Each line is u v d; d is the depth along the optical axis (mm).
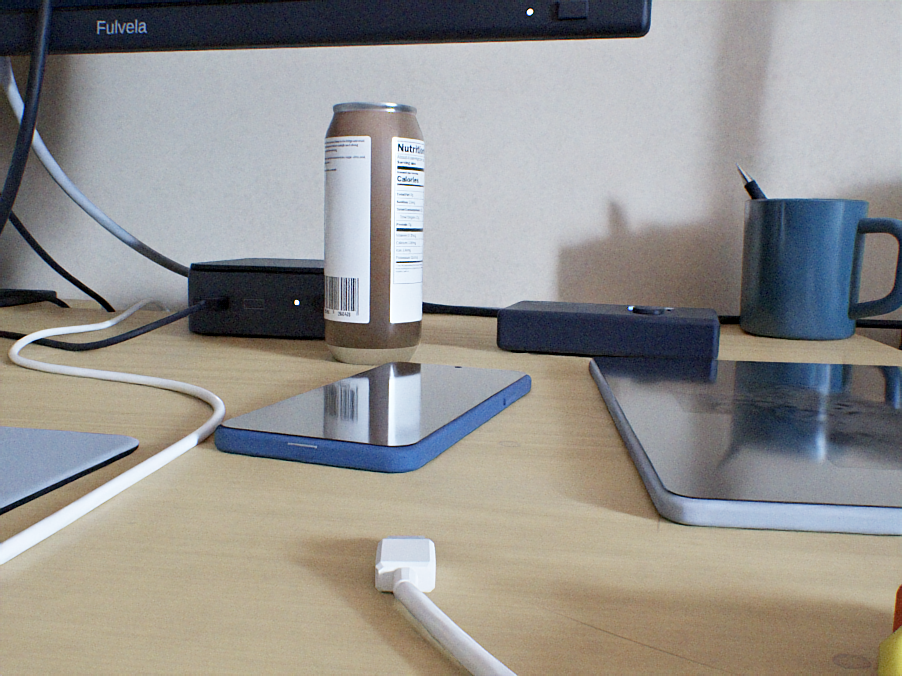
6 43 465
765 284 595
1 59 478
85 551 191
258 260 604
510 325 496
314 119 729
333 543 199
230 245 753
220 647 149
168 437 292
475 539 203
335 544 198
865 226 575
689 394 348
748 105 681
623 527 213
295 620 160
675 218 700
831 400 338
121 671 141
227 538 200
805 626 162
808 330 583
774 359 499
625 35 394
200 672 141
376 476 252
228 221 751
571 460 274
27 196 773
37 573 178
